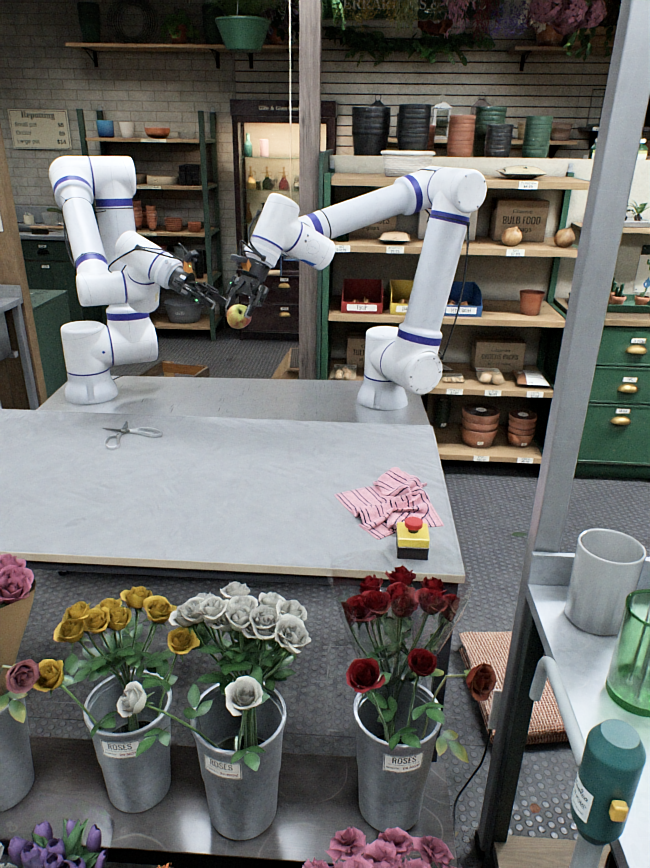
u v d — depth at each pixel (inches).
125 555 57.34
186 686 85.55
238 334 234.40
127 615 49.95
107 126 203.90
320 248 78.49
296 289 218.19
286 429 82.13
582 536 46.24
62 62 210.17
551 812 70.40
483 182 83.97
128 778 51.62
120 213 94.13
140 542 59.18
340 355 147.41
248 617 46.67
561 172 129.06
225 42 127.67
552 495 48.60
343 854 43.93
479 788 72.83
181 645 47.35
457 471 141.20
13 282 131.70
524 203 124.91
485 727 80.31
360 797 53.22
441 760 76.00
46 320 148.05
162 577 106.31
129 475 70.63
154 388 106.32
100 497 66.33
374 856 43.52
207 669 88.29
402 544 56.74
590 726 38.95
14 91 214.58
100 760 51.63
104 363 99.72
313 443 78.54
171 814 53.68
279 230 75.26
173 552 57.84
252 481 69.79
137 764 50.97
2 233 127.82
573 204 131.31
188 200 224.97
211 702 48.72
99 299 80.28
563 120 206.91
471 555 113.05
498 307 133.46
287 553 57.94
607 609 44.67
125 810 53.56
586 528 121.37
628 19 36.31
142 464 73.00
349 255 138.25
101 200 93.41
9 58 210.72
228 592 50.08
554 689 37.03
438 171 86.51
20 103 215.94
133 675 52.91
